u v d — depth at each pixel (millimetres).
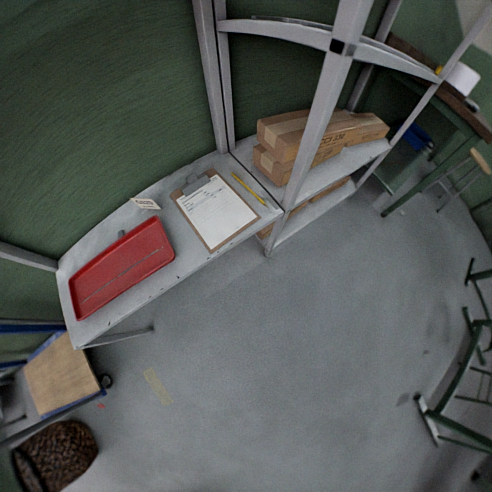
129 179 417
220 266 908
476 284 693
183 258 406
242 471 511
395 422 537
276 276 885
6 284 268
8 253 214
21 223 233
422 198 1061
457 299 759
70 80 131
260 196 457
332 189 877
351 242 936
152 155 404
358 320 792
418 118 1131
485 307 616
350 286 854
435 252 896
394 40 269
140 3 89
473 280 719
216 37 191
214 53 219
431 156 1189
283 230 836
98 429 550
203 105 360
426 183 579
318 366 727
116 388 674
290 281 875
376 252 912
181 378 720
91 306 361
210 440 594
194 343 782
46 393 469
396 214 1001
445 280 820
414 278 845
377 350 726
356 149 533
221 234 420
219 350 771
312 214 863
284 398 679
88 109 199
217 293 863
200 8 124
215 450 569
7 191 163
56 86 121
